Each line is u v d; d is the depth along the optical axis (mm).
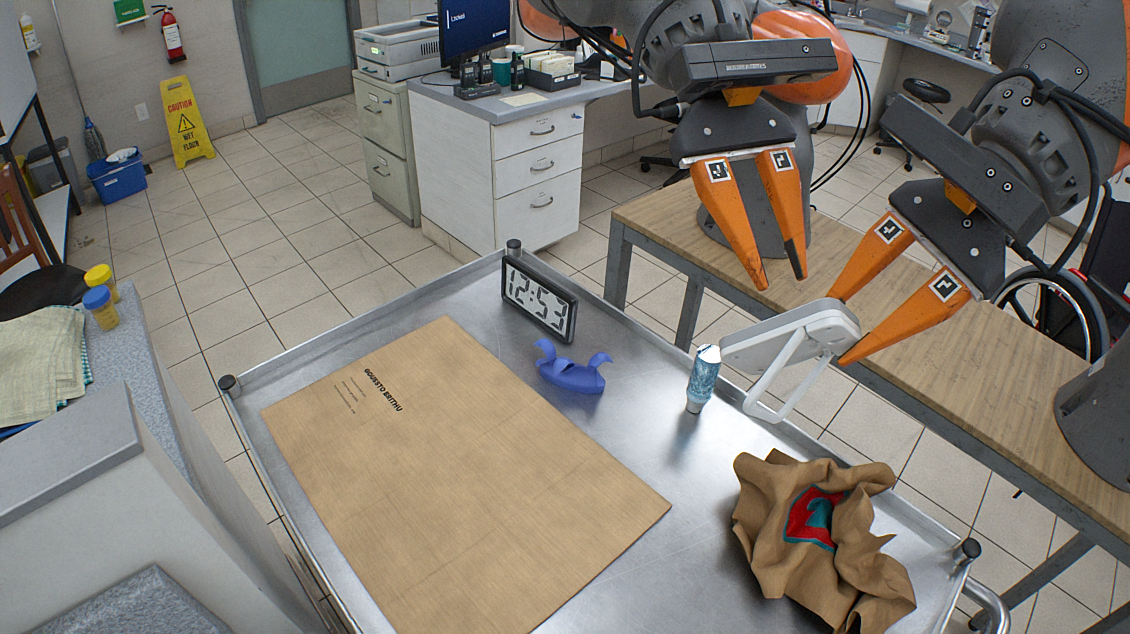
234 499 897
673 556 505
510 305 814
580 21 443
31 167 2556
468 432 622
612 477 577
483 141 1892
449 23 1891
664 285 2301
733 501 554
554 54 2034
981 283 292
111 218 2782
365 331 762
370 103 2422
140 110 3207
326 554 494
